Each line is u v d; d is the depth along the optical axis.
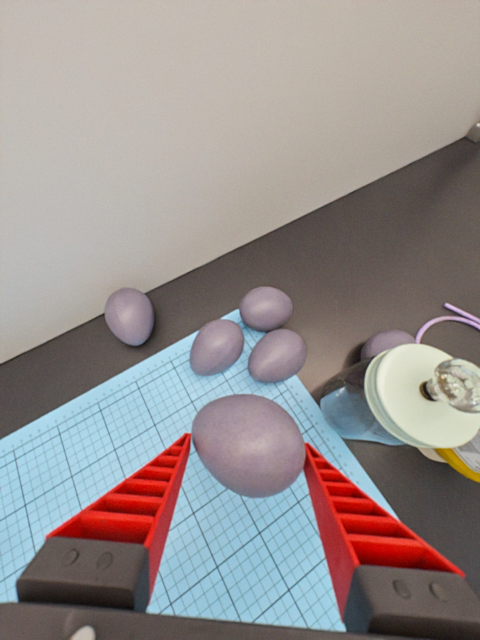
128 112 0.183
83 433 0.284
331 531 0.105
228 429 0.138
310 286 0.367
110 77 0.164
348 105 0.288
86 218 0.229
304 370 0.315
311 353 0.325
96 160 0.197
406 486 0.264
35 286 0.257
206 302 0.357
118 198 0.231
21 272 0.237
